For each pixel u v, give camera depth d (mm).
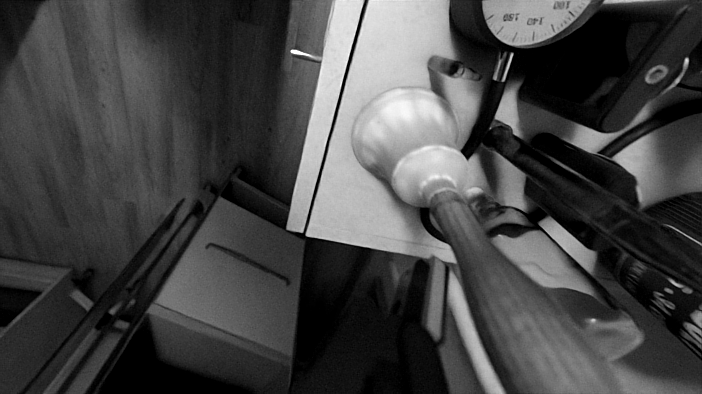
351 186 200
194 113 990
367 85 163
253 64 897
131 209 1228
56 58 912
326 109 173
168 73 922
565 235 215
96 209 1236
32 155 1105
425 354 69
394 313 92
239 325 616
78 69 927
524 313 61
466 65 156
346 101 169
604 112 111
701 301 155
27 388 393
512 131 161
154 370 650
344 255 1322
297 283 805
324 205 209
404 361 69
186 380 669
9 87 968
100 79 941
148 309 534
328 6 808
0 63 927
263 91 941
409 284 94
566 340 55
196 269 655
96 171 1133
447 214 100
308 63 889
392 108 156
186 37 864
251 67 902
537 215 199
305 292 1473
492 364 62
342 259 1336
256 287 714
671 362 260
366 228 219
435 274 98
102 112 1001
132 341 588
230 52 882
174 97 963
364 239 225
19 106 1002
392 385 75
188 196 1179
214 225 785
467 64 155
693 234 167
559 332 57
